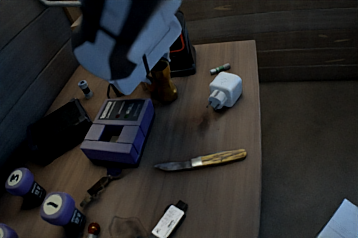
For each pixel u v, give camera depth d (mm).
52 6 736
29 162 628
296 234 972
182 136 519
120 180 494
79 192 506
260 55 1560
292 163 1220
